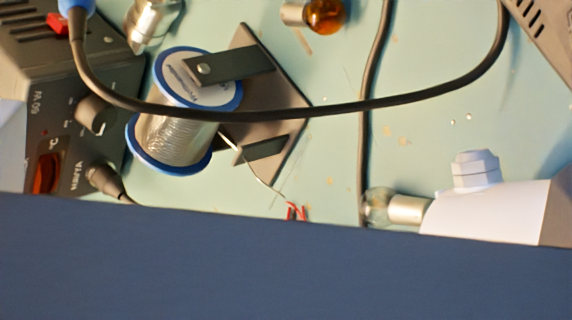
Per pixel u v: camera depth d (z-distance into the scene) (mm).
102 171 859
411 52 674
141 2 792
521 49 621
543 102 618
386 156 704
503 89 634
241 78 733
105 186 855
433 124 673
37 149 819
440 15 654
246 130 782
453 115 662
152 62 846
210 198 830
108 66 818
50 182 845
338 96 722
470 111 653
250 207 802
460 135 661
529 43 617
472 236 575
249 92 773
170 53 733
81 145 844
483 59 623
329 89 726
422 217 672
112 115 822
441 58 660
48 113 806
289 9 713
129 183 896
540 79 616
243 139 786
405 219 680
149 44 811
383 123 700
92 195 935
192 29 807
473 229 576
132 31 806
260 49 756
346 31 706
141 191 887
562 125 613
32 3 854
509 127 636
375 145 708
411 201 679
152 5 790
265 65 747
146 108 573
